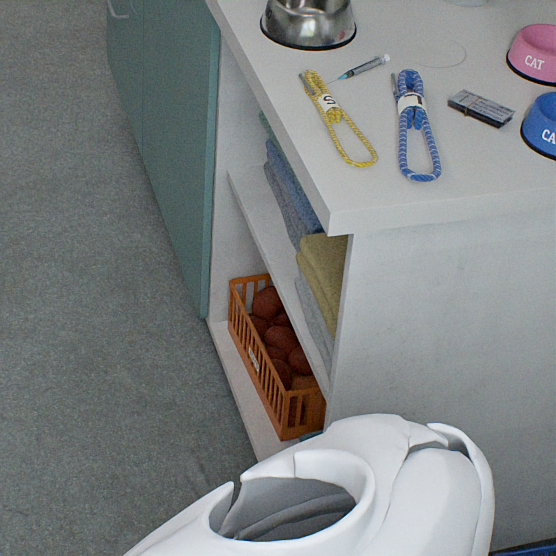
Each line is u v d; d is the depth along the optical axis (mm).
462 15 2037
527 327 1834
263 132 2327
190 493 2379
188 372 2640
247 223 2251
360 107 1783
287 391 2259
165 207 2804
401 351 1789
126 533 2291
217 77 2237
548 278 1781
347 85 1829
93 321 2744
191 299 2825
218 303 2561
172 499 2364
